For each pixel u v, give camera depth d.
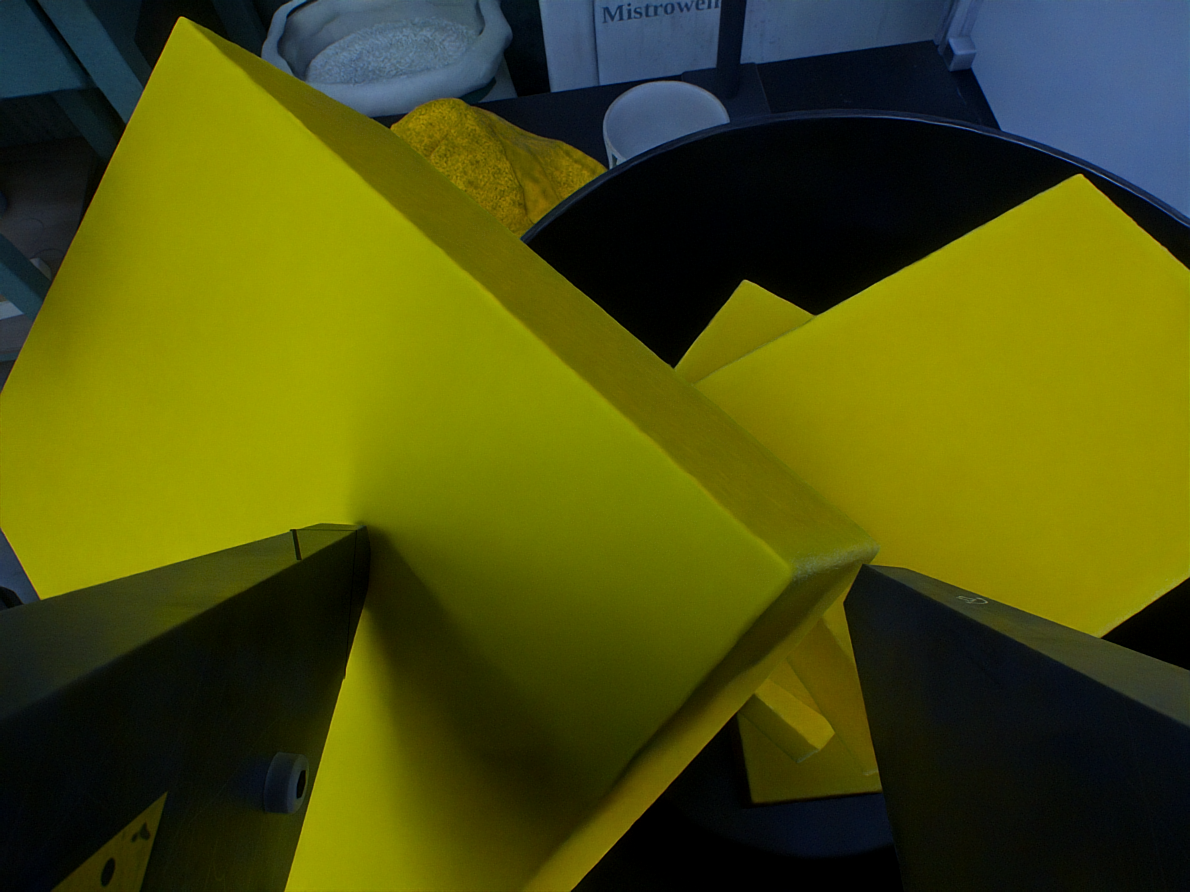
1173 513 0.207
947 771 0.092
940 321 0.235
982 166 0.352
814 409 0.226
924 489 0.214
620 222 0.359
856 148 0.359
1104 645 0.082
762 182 0.371
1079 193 0.251
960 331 0.233
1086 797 0.068
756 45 1.039
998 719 0.082
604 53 1.023
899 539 0.209
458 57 1.236
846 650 0.199
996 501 0.212
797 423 0.225
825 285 0.421
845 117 0.346
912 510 0.212
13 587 1.454
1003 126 0.635
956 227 0.377
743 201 0.377
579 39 1.001
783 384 0.230
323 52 1.387
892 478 0.216
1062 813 0.071
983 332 0.233
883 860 0.419
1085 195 0.251
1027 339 0.231
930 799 0.095
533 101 0.680
